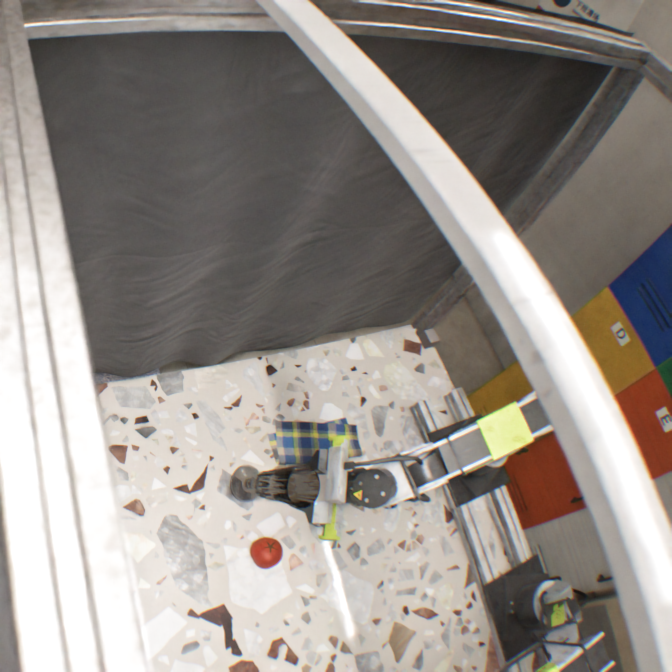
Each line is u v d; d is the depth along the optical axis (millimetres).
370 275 983
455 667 682
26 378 192
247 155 655
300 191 710
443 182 237
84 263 789
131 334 986
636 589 104
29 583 145
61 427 185
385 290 1055
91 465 170
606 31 488
